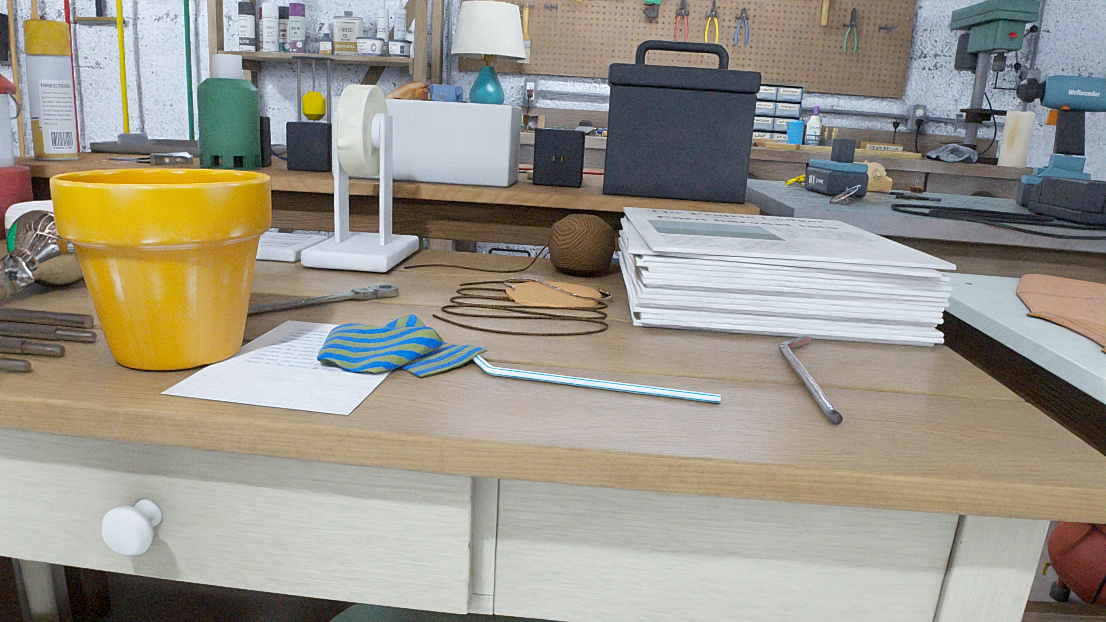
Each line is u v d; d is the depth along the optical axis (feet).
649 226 2.520
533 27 10.272
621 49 10.260
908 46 9.956
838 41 10.013
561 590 1.603
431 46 10.535
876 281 2.138
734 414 1.585
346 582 1.567
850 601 1.560
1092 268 3.437
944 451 1.449
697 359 1.943
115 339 1.595
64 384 1.516
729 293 2.164
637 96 3.257
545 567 1.592
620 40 10.230
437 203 3.511
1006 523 1.467
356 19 10.108
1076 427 2.043
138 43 10.808
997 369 2.496
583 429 1.465
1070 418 2.074
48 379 1.536
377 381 1.645
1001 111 8.779
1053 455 1.453
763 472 1.355
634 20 10.149
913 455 1.424
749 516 1.525
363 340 1.807
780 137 9.880
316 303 2.232
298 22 9.587
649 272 2.153
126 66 10.921
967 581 1.506
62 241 2.151
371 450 1.403
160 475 1.536
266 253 2.812
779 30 10.037
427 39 10.508
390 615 3.200
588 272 2.830
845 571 1.542
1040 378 2.240
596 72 10.364
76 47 10.898
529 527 1.569
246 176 1.822
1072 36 9.855
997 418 1.640
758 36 10.079
